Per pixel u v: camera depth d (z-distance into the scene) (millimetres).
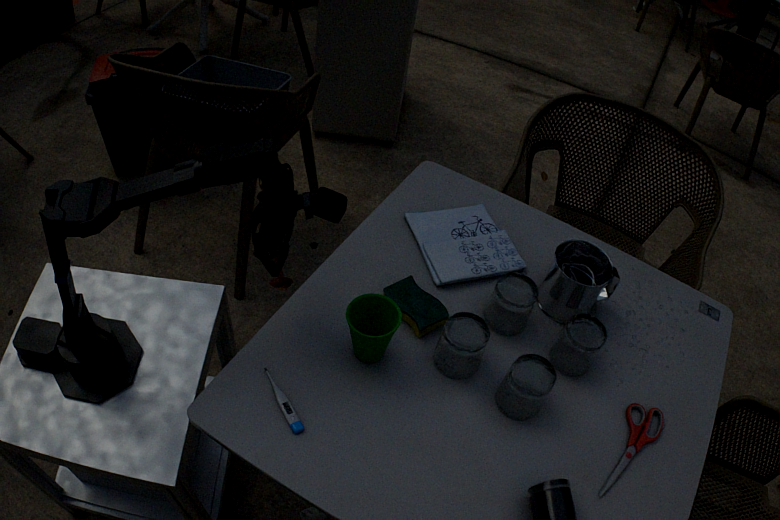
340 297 1020
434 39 3395
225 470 1351
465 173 2492
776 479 1595
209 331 1141
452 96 2930
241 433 819
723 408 1099
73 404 972
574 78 3300
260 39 3173
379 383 912
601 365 982
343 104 2394
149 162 1812
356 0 2023
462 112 2833
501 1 4064
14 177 2166
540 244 1174
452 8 3810
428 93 2920
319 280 1040
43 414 942
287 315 979
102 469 897
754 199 2735
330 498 769
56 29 3184
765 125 3437
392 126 2458
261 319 1851
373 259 1090
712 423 913
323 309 998
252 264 2004
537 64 3351
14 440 888
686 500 805
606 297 1054
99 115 1970
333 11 2069
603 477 831
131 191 766
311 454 813
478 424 880
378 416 871
